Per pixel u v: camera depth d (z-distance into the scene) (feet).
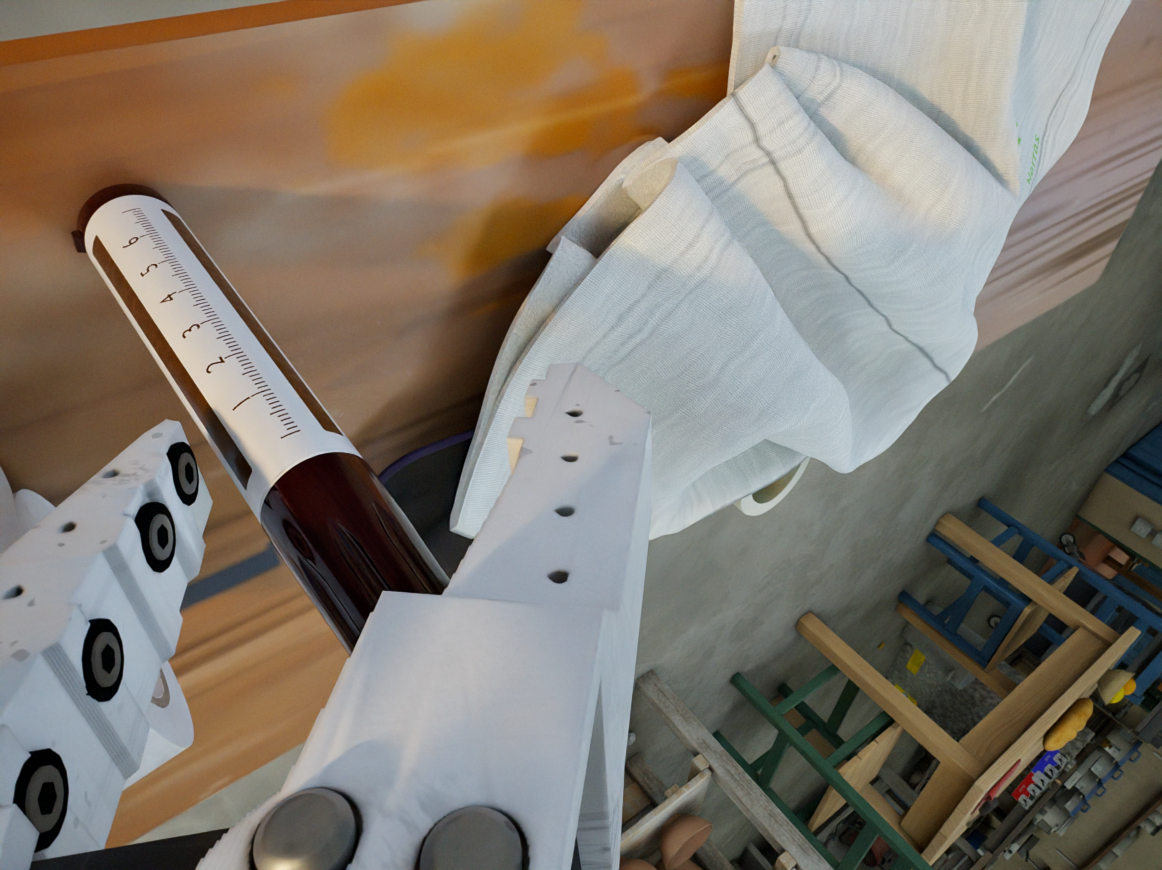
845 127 0.821
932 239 0.845
